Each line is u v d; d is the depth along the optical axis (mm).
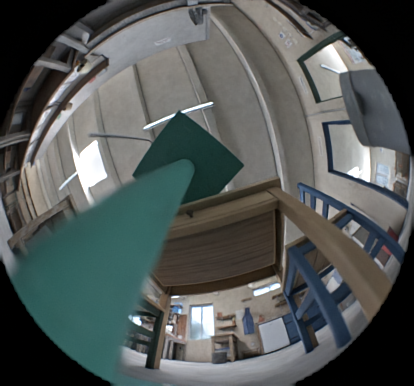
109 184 2492
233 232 570
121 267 67
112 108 1975
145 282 88
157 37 861
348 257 129
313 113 1655
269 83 1801
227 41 1474
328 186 1917
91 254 54
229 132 2170
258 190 612
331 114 1213
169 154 625
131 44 800
